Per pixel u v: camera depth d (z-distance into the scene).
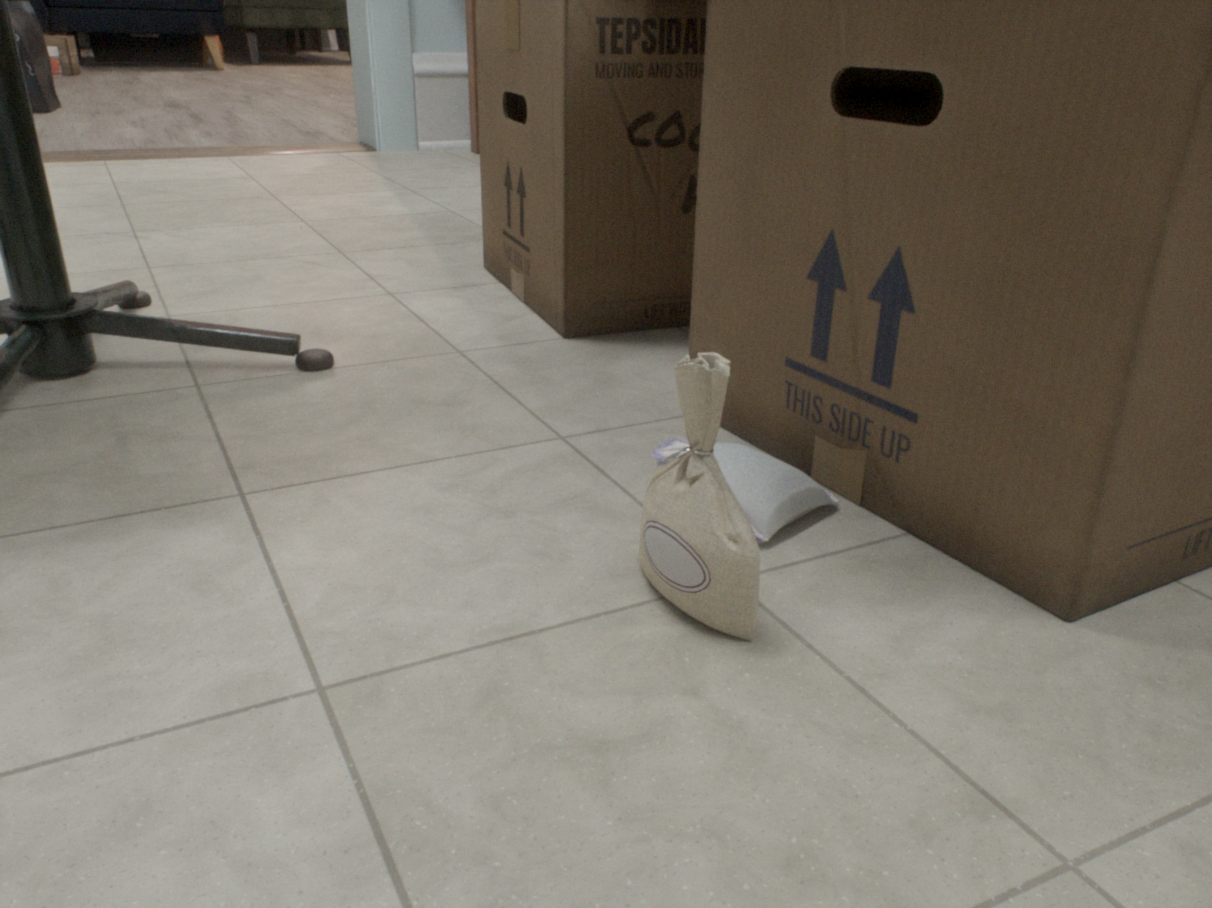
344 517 0.628
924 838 0.391
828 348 0.649
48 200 0.811
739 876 0.372
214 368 0.882
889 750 0.438
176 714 0.452
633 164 0.937
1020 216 0.508
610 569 0.575
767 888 0.368
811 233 0.643
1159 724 0.458
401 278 1.189
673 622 0.526
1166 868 0.381
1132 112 0.450
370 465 0.700
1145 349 0.474
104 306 0.954
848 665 0.494
